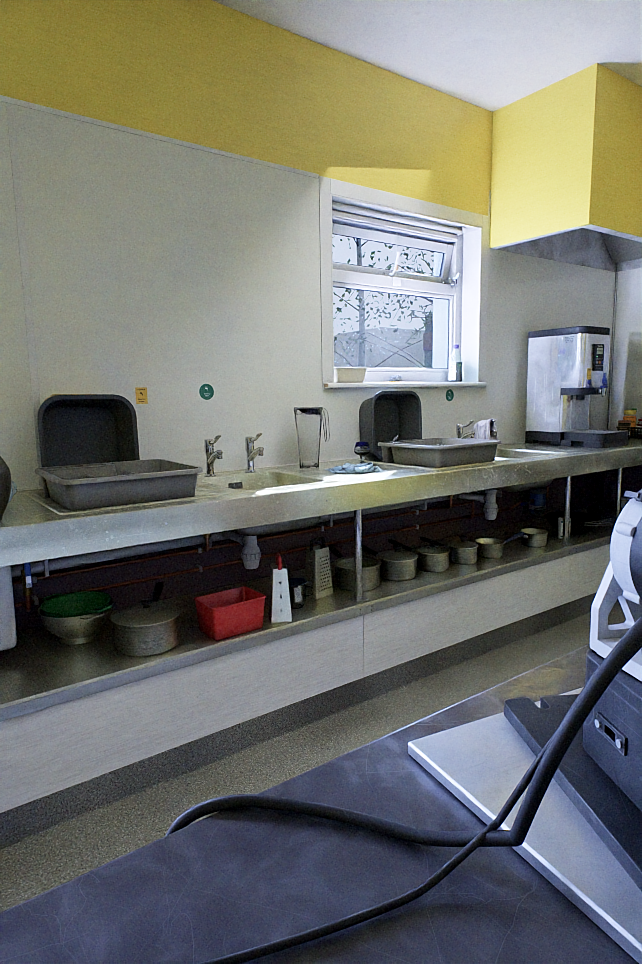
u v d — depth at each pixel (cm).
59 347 215.5
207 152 239.8
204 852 31.0
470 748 38.0
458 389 338.5
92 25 211.8
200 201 240.2
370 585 253.8
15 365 207.9
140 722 191.5
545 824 31.4
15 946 26.0
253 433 264.9
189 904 27.9
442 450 253.7
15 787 171.7
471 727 40.3
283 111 257.8
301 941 25.6
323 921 26.9
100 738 184.5
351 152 280.3
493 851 30.8
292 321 270.6
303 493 205.8
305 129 264.9
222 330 251.3
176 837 32.1
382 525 315.9
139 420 234.8
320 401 284.1
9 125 199.8
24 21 200.0
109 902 28.1
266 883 29.0
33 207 206.3
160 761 196.6
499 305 351.2
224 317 251.2
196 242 240.9
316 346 279.6
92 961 25.3
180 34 229.6
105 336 224.2
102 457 226.9
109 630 216.1
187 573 253.7
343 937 26.1
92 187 216.5
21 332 208.0
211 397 251.4
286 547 281.8
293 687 225.5
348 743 217.8
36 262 208.5
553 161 305.9
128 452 224.1
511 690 47.1
